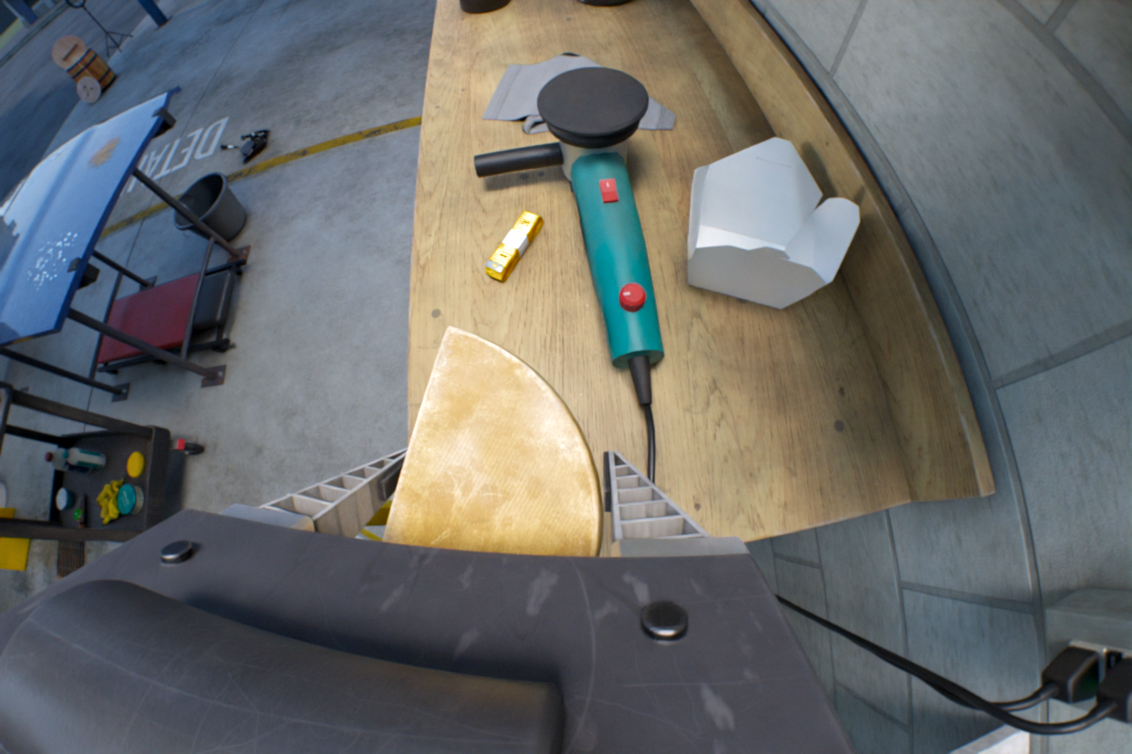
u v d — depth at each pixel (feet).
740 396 1.349
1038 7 0.469
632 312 1.267
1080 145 0.499
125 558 0.179
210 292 5.015
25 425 5.389
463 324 1.550
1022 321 0.757
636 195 1.665
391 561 0.208
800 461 1.253
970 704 0.512
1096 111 0.437
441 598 0.180
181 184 6.778
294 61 7.757
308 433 4.639
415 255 1.683
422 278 1.640
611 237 1.347
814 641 1.940
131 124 3.181
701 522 1.233
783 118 1.609
